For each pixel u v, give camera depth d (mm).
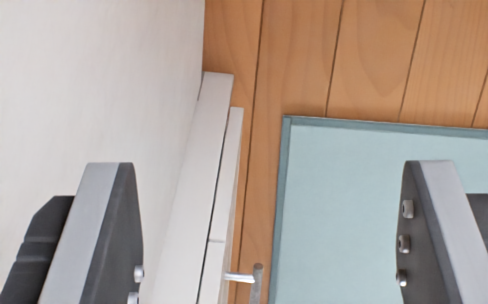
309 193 1194
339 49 1059
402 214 124
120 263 111
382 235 1230
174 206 851
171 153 764
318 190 1189
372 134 1124
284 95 1107
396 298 1306
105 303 101
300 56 1070
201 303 739
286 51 1067
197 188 879
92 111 389
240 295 1340
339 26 1041
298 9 1030
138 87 523
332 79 1086
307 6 1027
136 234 125
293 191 1194
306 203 1206
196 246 801
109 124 436
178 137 815
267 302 1345
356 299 1314
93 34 374
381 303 1315
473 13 1015
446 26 1028
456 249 100
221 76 1085
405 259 121
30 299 100
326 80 1088
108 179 115
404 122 1117
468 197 116
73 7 331
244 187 1206
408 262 119
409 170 117
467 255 99
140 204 588
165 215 767
